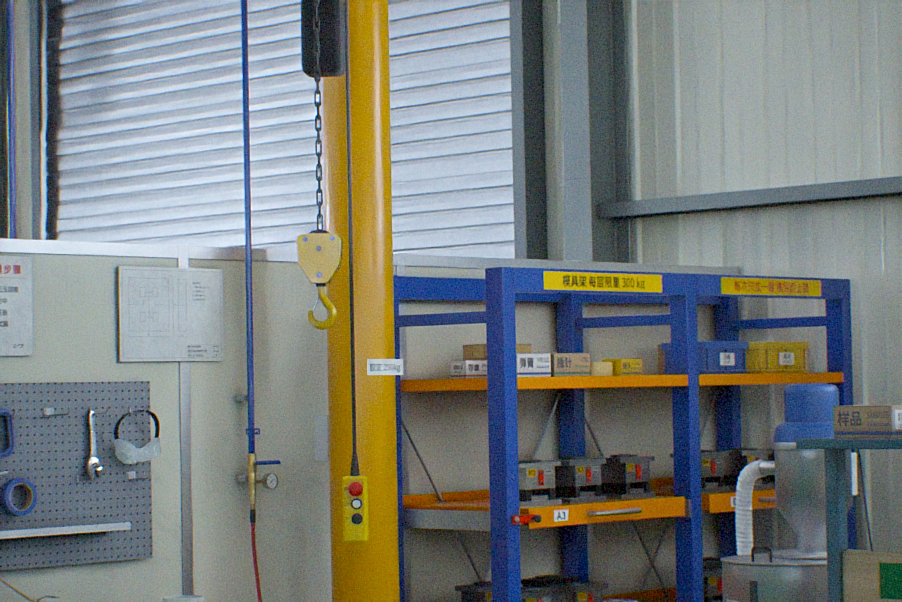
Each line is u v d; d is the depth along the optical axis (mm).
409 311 8075
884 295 8970
